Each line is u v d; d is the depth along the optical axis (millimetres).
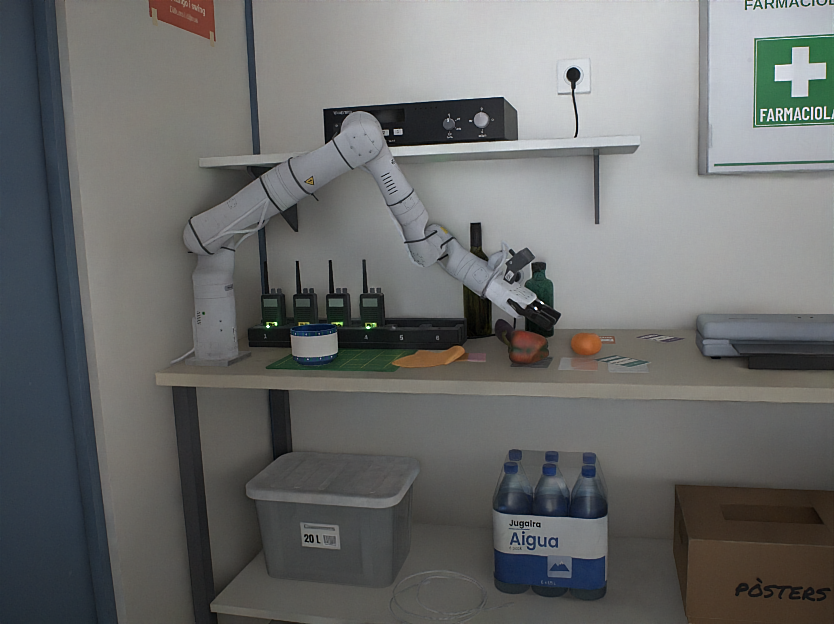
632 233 1932
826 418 1886
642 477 2024
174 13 1721
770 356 1464
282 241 2168
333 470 1937
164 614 1688
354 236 2114
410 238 1730
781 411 1911
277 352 1824
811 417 1895
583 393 1423
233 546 2017
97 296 1467
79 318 1414
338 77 2054
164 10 1681
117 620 1518
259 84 2111
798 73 1628
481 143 1652
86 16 1421
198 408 1844
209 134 1890
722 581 1557
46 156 1341
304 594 1786
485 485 2136
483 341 1872
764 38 1633
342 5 2020
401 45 1999
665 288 1934
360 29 2018
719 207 1871
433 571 1872
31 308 1316
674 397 1383
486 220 2018
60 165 1344
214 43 1909
